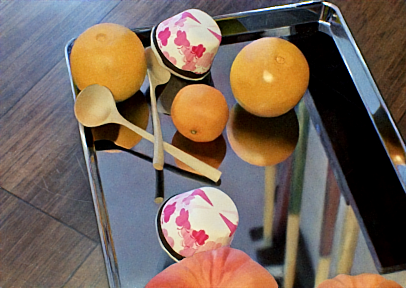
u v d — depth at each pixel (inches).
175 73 36.01
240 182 34.14
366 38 39.37
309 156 35.02
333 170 34.60
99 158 34.76
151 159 34.77
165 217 30.55
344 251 32.24
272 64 33.90
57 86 37.18
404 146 34.27
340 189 34.02
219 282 28.48
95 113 34.98
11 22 39.58
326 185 34.13
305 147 35.31
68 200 33.48
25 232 32.53
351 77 37.80
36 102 36.59
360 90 37.24
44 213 33.08
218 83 37.43
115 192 33.73
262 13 39.05
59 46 38.68
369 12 40.45
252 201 33.58
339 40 38.93
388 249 32.34
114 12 40.13
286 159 34.90
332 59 38.46
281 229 32.80
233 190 33.89
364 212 33.36
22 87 37.10
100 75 34.27
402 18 40.24
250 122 36.09
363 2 40.88
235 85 34.82
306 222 33.02
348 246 32.38
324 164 34.78
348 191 33.97
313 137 35.64
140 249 32.13
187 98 33.97
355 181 34.28
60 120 35.99
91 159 33.87
